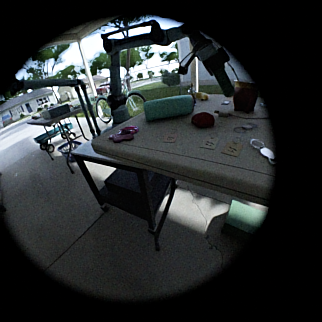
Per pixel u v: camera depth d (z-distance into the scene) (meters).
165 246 0.755
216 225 0.783
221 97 0.628
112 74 0.561
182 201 1.004
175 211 0.945
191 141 0.306
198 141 0.300
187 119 0.436
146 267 0.677
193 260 0.652
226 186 0.199
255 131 0.285
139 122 0.511
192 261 0.649
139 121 0.523
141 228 0.890
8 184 1.799
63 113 1.299
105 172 1.550
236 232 0.650
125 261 0.725
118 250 0.790
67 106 1.348
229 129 0.320
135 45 0.420
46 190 1.480
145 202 0.634
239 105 0.410
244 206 0.719
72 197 1.295
